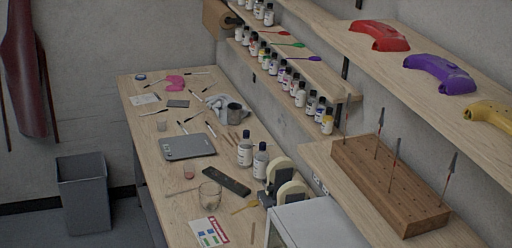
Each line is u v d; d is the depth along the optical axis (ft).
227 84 8.963
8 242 9.086
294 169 5.996
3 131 8.880
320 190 6.261
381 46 3.582
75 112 9.275
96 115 9.472
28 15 7.681
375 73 3.317
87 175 9.823
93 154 9.660
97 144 9.783
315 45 5.882
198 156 6.970
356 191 4.090
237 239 5.586
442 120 2.748
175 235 5.575
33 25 8.163
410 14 4.138
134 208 10.376
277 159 5.900
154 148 7.073
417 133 4.287
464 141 2.573
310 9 5.477
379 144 4.431
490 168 2.400
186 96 8.485
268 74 6.749
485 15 3.306
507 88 3.212
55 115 9.146
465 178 3.747
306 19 5.219
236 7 7.319
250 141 7.381
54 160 9.593
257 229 5.751
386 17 4.478
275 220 4.630
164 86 8.766
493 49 3.287
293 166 5.967
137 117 7.792
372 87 4.876
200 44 9.545
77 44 8.648
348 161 4.225
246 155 6.674
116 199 10.582
